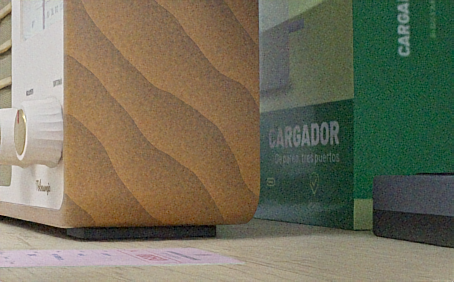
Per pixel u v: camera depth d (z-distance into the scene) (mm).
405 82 468
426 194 370
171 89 400
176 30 401
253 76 410
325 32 493
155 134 398
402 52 468
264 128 576
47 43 444
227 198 408
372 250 347
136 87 396
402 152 468
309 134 514
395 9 467
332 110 486
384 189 410
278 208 556
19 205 477
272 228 490
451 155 473
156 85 398
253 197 411
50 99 420
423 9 470
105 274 273
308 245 374
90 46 391
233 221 419
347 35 469
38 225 527
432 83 471
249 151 410
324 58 495
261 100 580
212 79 405
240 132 409
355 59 464
